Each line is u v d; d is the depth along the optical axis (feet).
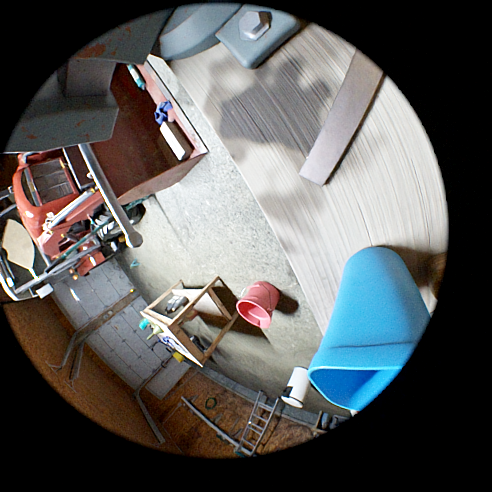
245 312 4.228
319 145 0.306
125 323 14.989
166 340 4.512
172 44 0.305
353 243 0.363
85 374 8.308
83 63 0.271
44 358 5.371
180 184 4.467
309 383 4.567
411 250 0.270
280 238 0.496
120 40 0.242
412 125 0.182
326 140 0.292
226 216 3.999
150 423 8.605
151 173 4.067
